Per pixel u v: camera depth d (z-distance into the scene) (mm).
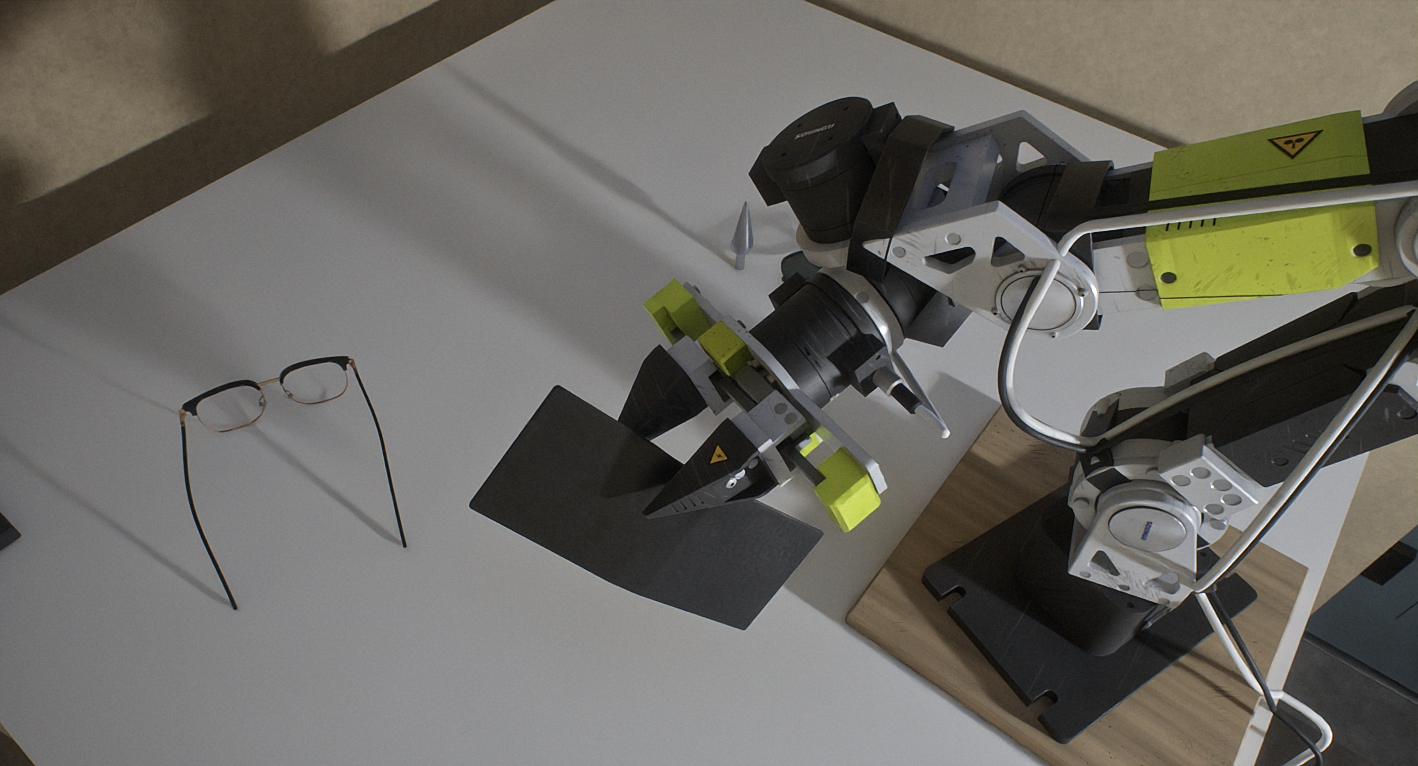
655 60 1025
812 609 607
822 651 588
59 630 577
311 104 1051
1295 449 428
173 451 666
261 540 623
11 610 584
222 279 779
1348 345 393
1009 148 443
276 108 1018
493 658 577
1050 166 430
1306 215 347
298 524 632
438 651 578
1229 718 559
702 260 819
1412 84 366
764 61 1033
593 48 1036
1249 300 815
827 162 416
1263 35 926
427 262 803
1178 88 1006
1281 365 412
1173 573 535
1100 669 566
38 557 608
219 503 640
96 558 609
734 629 596
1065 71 1071
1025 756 551
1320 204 331
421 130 925
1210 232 365
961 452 695
